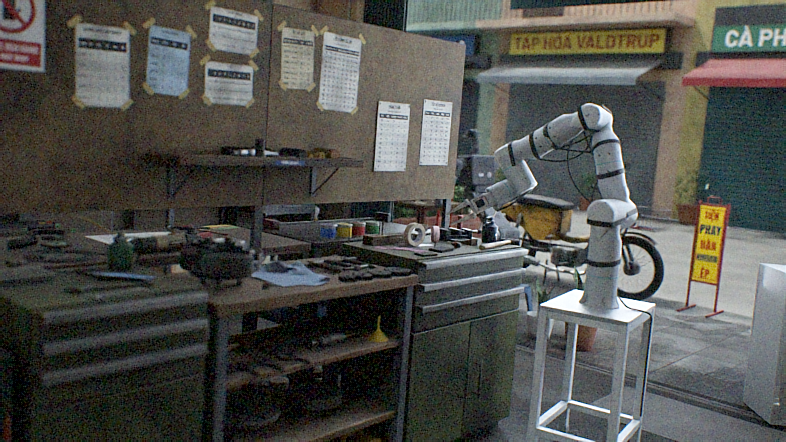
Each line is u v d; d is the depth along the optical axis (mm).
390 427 2934
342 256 3016
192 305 2155
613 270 3002
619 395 2846
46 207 2254
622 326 2823
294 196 2958
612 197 3055
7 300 1916
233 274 2329
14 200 2184
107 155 2371
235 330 4822
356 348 2734
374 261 3051
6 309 1922
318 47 2948
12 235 4010
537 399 3019
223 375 2266
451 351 3133
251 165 2560
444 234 3441
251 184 2796
